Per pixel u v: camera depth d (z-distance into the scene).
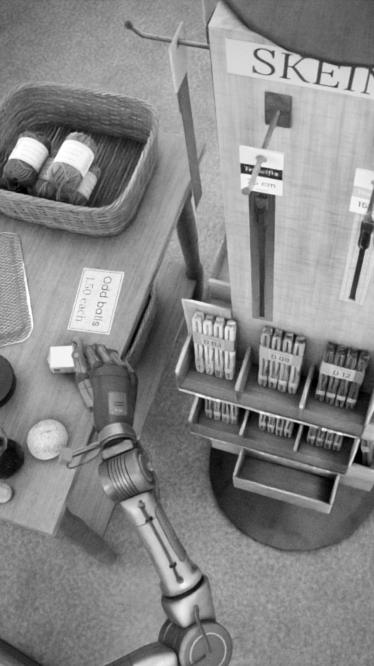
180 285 2.105
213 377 1.213
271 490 1.634
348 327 0.998
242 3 0.594
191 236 1.911
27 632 1.954
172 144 1.662
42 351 1.477
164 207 1.592
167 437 2.148
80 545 1.704
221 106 0.687
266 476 1.708
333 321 0.997
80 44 2.854
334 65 0.570
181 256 2.398
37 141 1.537
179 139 1.666
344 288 0.799
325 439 1.344
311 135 0.682
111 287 1.521
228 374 1.191
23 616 1.973
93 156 1.536
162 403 2.194
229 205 0.831
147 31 2.846
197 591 1.249
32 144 1.533
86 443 1.388
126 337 1.472
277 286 0.961
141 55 2.794
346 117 0.646
